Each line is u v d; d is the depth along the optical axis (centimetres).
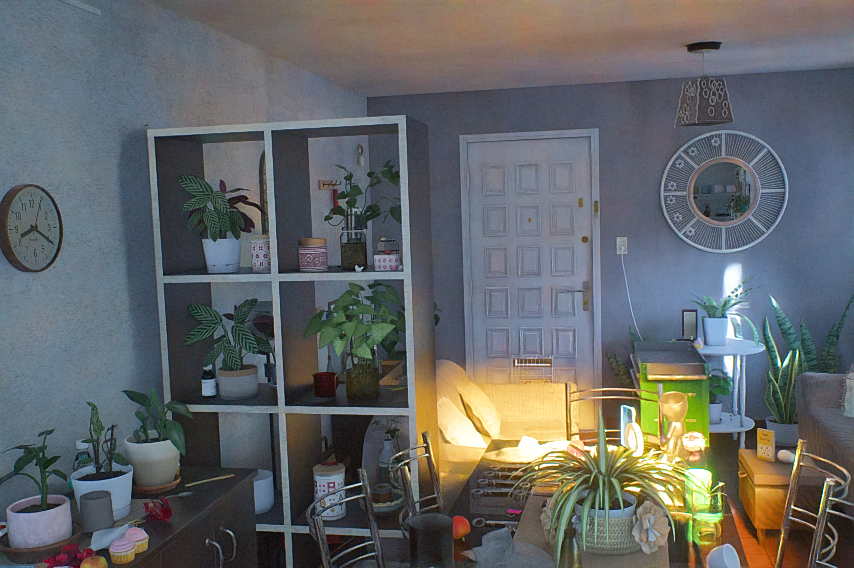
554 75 543.4
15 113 246.6
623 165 586.6
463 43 426.3
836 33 432.7
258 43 409.2
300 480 308.5
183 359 312.5
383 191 622.8
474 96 602.5
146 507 237.8
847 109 554.5
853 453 386.0
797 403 488.8
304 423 313.4
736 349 536.0
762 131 566.4
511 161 602.2
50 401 260.5
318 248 292.1
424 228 302.6
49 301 260.6
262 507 309.8
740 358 538.1
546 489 264.5
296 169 308.6
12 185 244.9
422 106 610.7
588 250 597.7
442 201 614.7
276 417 440.1
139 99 313.1
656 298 591.2
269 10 343.1
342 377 528.9
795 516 393.0
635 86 579.8
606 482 208.6
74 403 272.3
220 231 298.5
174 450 259.9
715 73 558.1
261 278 291.3
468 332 619.3
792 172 565.2
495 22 379.7
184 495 253.0
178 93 342.1
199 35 360.8
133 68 309.3
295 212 307.0
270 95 437.7
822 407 468.1
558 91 590.4
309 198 322.0
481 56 465.2
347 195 291.2
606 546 211.5
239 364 301.3
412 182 284.3
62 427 266.1
